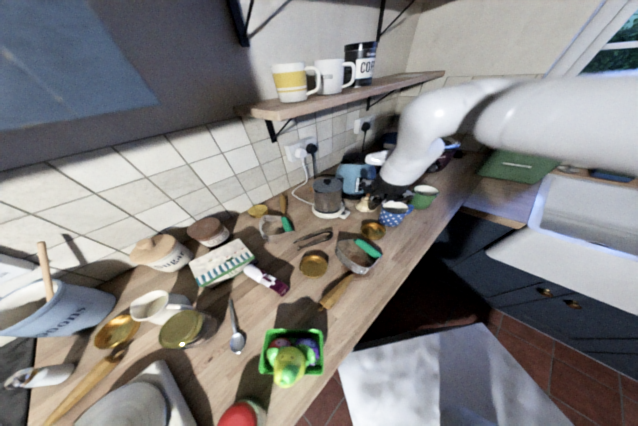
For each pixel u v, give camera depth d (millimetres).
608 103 106
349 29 613
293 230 644
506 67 750
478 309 1088
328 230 630
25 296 399
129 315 437
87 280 501
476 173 818
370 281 474
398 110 1115
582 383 822
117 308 472
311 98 496
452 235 840
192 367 364
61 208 388
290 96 447
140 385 318
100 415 293
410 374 441
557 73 809
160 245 496
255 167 666
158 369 343
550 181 759
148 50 351
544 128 130
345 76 606
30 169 332
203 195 589
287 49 518
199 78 425
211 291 488
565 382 829
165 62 375
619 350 704
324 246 576
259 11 429
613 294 550
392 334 1025
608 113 106
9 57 129
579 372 850
